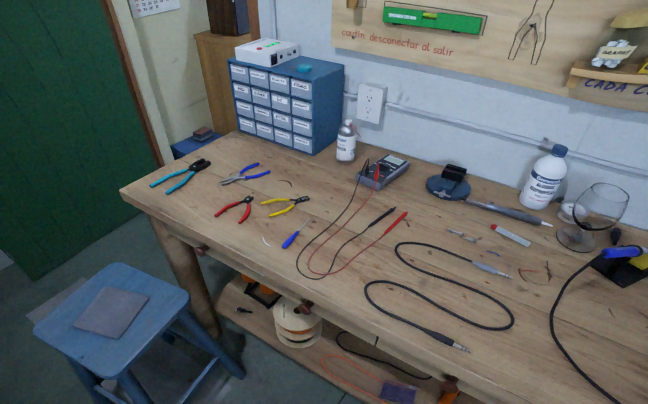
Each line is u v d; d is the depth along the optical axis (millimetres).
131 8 1830
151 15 1942
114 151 1899
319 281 756
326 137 1144
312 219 904
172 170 1066
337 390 1420
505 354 630
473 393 707
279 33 1150
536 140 913
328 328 1418
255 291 1551
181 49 2196
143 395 972
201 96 2478
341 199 966
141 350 889
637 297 723
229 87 2339
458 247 833
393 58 969
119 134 1883
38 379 1434
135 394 944
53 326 929
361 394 1224
